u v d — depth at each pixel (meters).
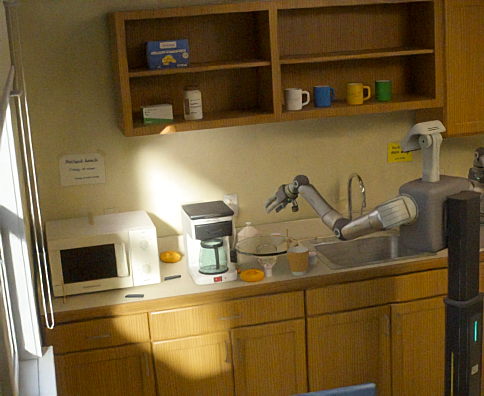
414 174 4.451
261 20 3.917
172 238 4.187
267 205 3.874
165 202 4.158
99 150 4.020
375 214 3.304
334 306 3.838
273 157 4.241
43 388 2.502
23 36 3.820
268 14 3.753
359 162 4.359
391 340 3.956
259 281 3.757
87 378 3.635
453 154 4.481
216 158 4.171
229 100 4.114
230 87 4.100
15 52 3.827
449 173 4.500
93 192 4.060
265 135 4.205
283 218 4.327
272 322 3.802
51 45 3.859
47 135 3.947
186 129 3.775
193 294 3.648
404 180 4.445
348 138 4.315
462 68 4.019
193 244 3.856
